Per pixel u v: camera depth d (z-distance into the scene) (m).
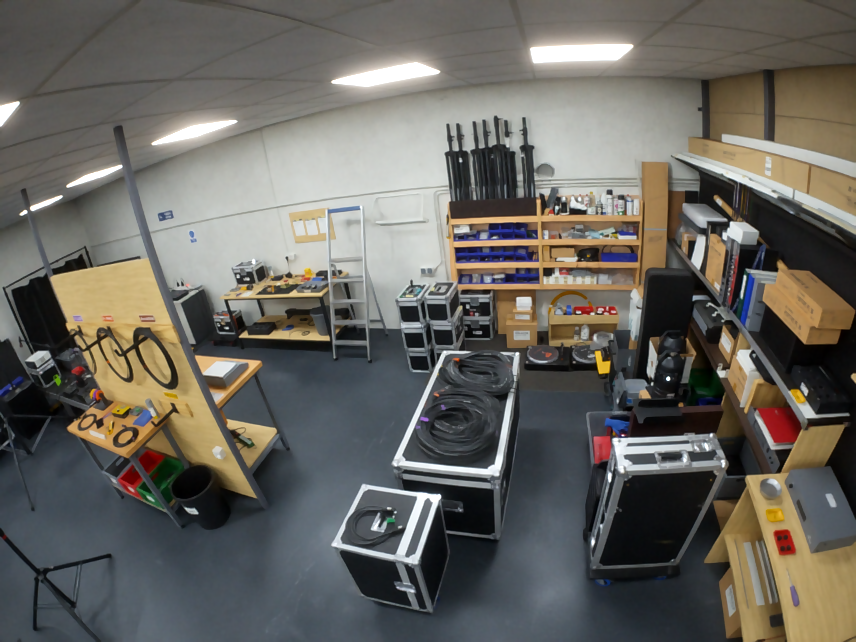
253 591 2.161
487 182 3.960
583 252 3.951
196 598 2.089
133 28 0.622
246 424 3.429
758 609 1.269
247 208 4.972
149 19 0.614
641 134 3.343
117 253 6.192
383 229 4.608
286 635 1.887
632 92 3.179
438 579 1.977
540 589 2.009
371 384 4.167
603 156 3.563
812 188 1.351
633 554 1.806
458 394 2.544
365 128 4.085
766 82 1.797
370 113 3.990
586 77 3.246
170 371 2.198
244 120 3.165
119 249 6.125
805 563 1.030
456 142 3.915
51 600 1.860
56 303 5.541
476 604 1.993
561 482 2.704
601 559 1.868
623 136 3.409
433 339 4.056
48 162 1.652
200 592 2.133
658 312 3.000
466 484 2.068
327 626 1.942
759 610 1.262
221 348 5.398
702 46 1.477
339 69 1.853
